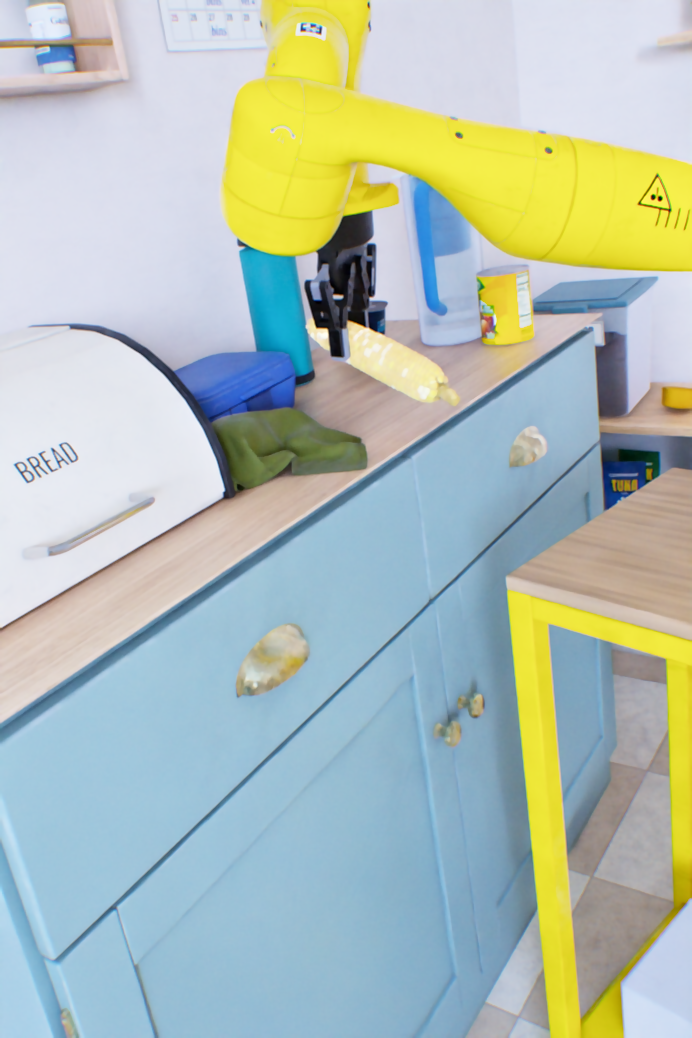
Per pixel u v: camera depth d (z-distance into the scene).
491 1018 1.360
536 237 0.687
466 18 1.930
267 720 0.868
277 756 0.884
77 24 1.125
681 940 1.133
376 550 0.999
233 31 1.369
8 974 0.715
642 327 2.029
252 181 0.642
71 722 0.678
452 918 1.225
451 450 1.117
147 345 1.290
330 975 1.006
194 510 0.912
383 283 1.760
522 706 0.972
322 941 0.988
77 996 0.704
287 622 0.881
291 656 0.855
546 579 0.903
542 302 1.997
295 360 1.318
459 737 1.130
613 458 2.329
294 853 0.933
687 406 1.951
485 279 1.349
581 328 1.405
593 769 1.641
